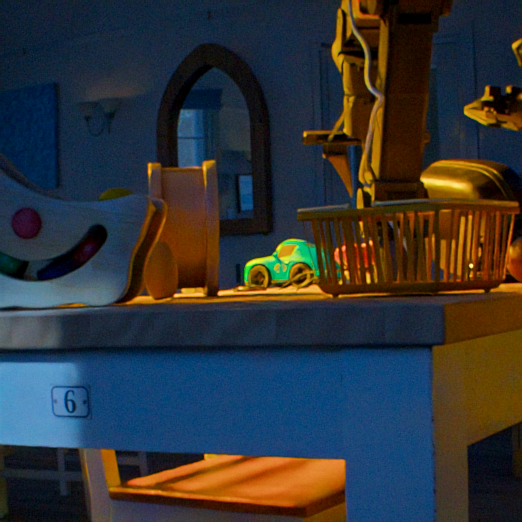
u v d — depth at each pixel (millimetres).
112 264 1102
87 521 3750
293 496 1681
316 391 885
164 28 6835
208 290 1423
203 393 929
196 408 934
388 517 862
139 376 955
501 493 3987
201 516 1725
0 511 3796
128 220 1096
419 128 1303
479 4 5963
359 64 1484
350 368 863
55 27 7203
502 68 5949
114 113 7050
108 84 7054
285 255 1861
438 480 849
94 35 7039
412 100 1281
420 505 850
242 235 6734
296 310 859
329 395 881
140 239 1105
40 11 7249
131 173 7036
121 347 935
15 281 1111
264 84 6574
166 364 942
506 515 3626
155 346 919
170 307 971
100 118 7104
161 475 1898
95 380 975
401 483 855
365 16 1386
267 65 6553
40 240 1105
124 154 7047
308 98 6460
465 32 5995
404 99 1279
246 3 6573
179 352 935
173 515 1751
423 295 1052
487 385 971
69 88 7192
